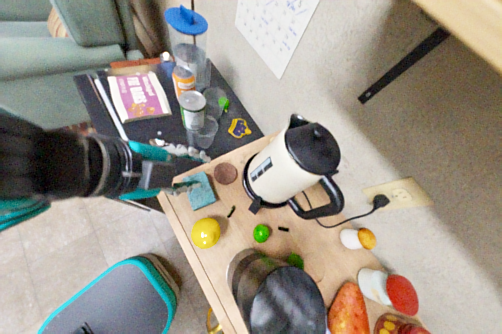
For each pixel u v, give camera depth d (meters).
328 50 0.339
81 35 0.714
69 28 0.683
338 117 0.385
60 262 0.871
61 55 0.731
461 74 0.220
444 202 0.294
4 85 0.712
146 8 1.231
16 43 0.657
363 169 0.391
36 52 0.687
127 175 0.151
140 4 1.314
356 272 0.425
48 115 0.905
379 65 0.284
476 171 0.246
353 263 0.433
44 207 0.274
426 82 0.248
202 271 0.327
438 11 0.108
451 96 0.235
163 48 1.329
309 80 0.404
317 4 0.317
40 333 0.606
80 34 0.710
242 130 0.570
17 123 0.097
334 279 0.400
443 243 0.323
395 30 0.251
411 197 0.327
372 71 0.296
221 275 0.332
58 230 0.921
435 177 0.289
